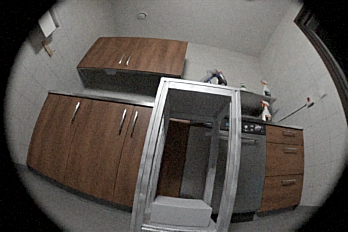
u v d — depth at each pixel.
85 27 1.315
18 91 0.676
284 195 0.868
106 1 1.425
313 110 1.022
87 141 0.947
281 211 0.855
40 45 0.771
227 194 0.482
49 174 0.786
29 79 0.778
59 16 0.814
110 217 0.676
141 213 0.439
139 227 0.410
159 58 1.550
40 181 0.769
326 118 0.840
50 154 0.857
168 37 2.243
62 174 0.811
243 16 1.617
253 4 1.371
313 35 1.010
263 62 2.119
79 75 1.560
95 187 0.817
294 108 1.321
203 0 1.494
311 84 1.061
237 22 1.747
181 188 0.880
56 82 1.168
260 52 2.195
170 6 1.651
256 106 1.711
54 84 1.144
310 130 1.028
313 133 0.980
